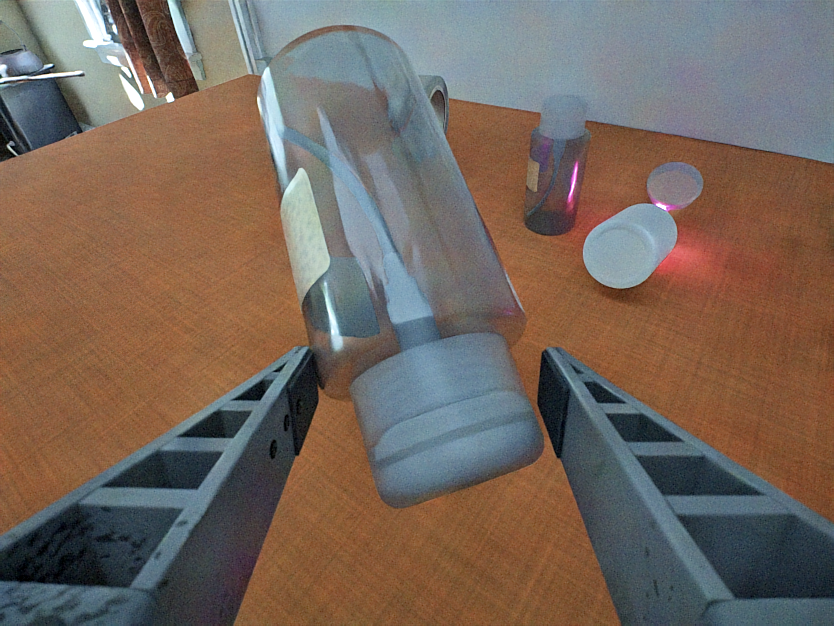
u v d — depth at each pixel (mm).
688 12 598
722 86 622
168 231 585
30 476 330
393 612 250
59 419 368
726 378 351
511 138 726
